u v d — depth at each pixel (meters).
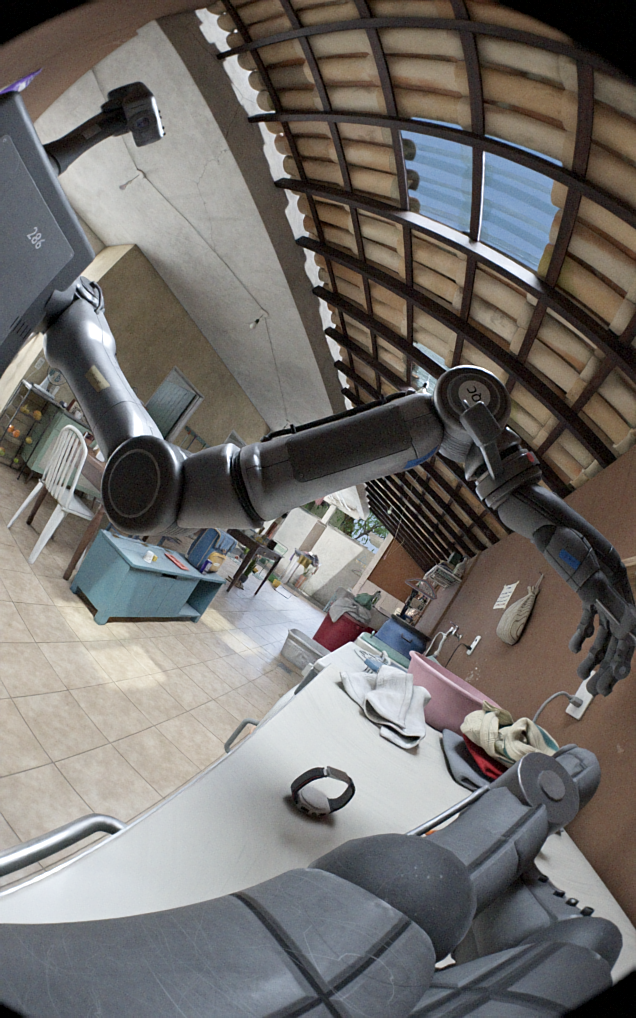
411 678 0.578
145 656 1.866
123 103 0.155
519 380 1.375
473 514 3.245
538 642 0.987
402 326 2.053
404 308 1.875
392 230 1.393
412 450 0.286
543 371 1.294
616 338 0.794
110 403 0.358
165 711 1.500
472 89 0.325
